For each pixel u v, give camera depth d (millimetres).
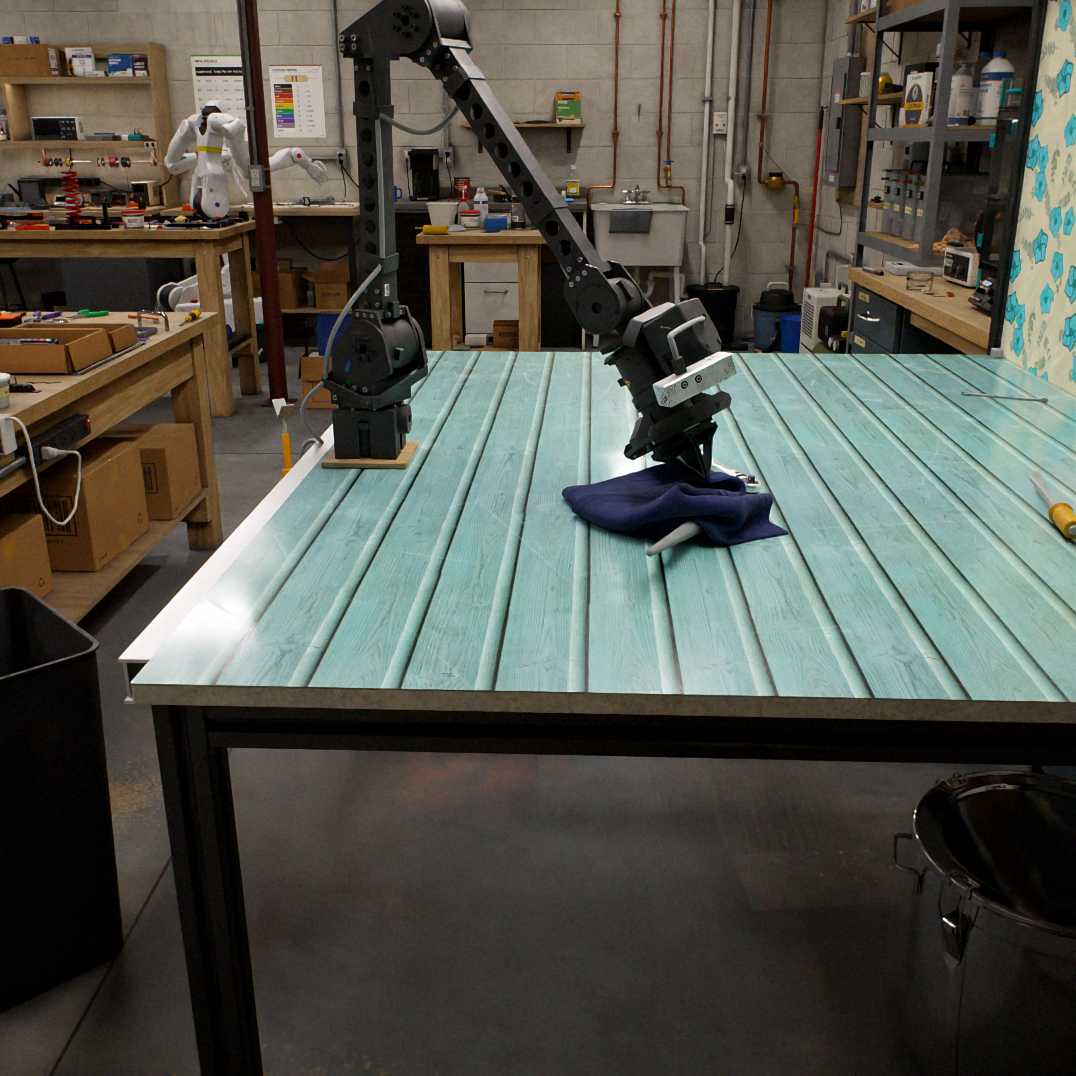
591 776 2363
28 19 7084
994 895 1434
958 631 995
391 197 1409
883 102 5263
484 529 1256
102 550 2922
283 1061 1636
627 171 7306
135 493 3111
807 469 1480
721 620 1019
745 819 2214
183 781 952
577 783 2338
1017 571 1132
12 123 7056
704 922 1924
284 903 1973
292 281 7049
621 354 1276
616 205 7263
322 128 7259
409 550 1192
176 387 3487
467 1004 1743
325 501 1353
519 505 1337
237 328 5772
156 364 3156
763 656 948
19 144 7079
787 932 1899
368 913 1947
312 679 909
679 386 1175
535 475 1456
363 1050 1655
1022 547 1198
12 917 1692
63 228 5133
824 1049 1656
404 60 7112
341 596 1073
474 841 2146
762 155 7176
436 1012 1727
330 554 1181
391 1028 1696
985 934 1447
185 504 3402
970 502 1346
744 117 7177
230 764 2411
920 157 4527
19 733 1618
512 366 2148
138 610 3197
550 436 1645
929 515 1300
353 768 2394
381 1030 1692
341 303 7103
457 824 2199
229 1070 1050
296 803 2270
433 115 7218
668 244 6888
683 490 1194
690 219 7399
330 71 7144
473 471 1474
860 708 881
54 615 1789
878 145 5782
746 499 1217
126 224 5094
